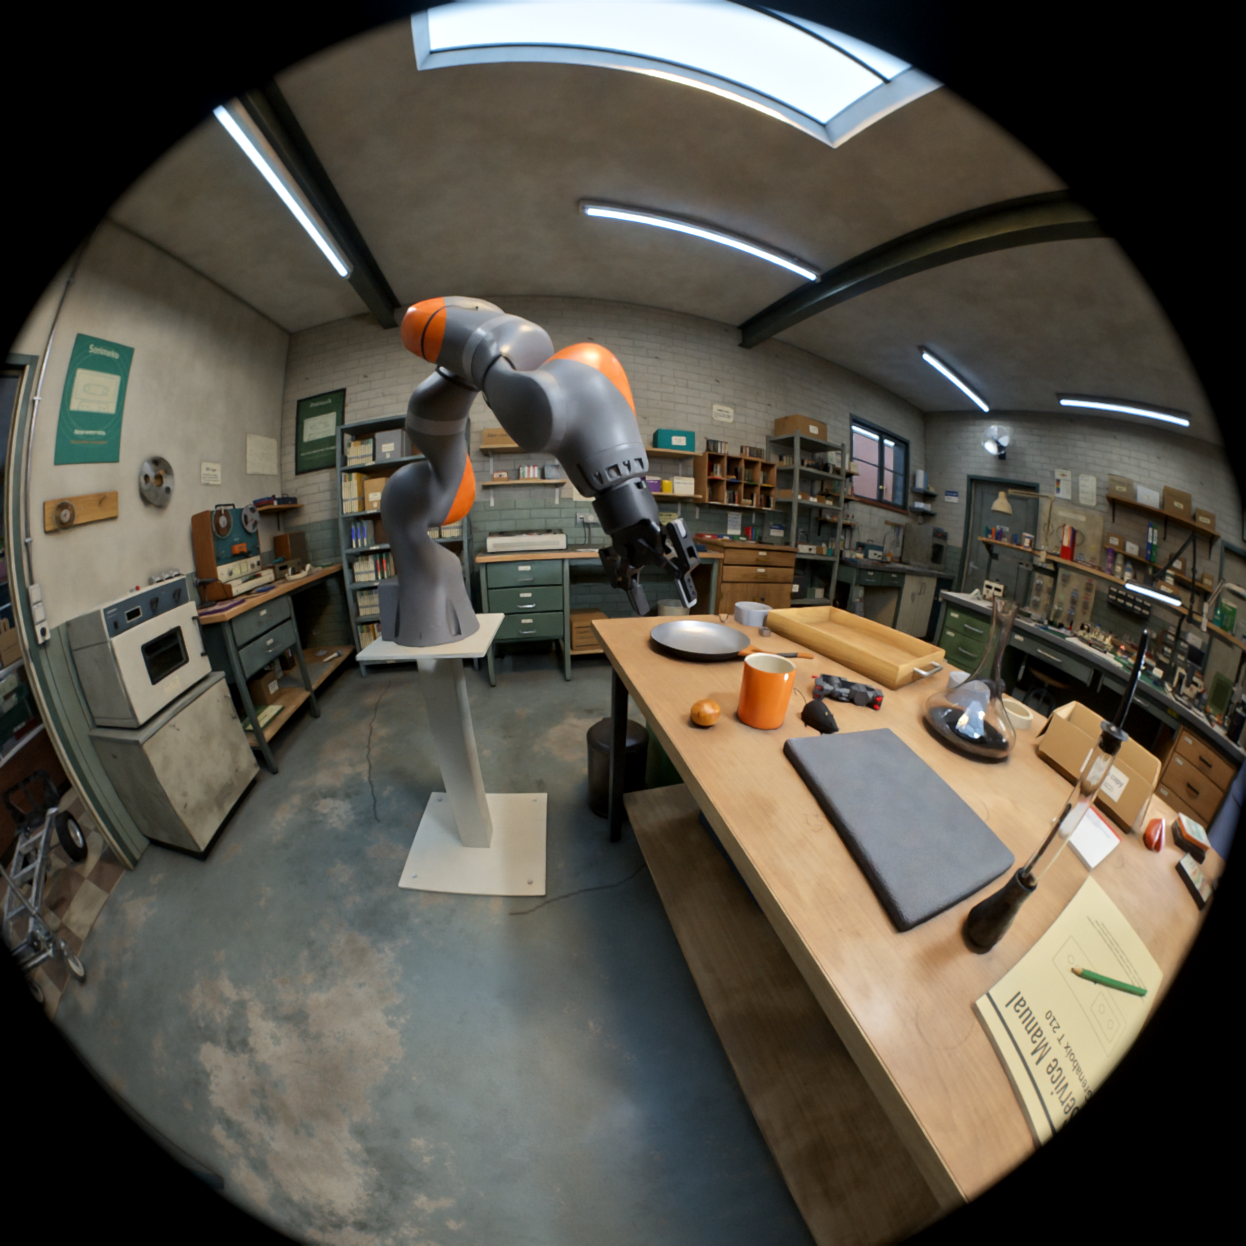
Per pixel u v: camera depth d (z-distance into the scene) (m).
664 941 0.873
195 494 1.167
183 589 0.890
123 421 0.480
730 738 0.500
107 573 0.614
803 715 0.531
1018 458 1.876
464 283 1.695
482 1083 0.447
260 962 0.554
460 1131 0.308
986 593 1.603
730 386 2.553
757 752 0.465
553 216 1.100
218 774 0.989
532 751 1.783
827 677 0.629
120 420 0.457
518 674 2.626
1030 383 1.133
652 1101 0.423
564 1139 0.326
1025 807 0.258
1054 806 0.232
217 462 1.297
